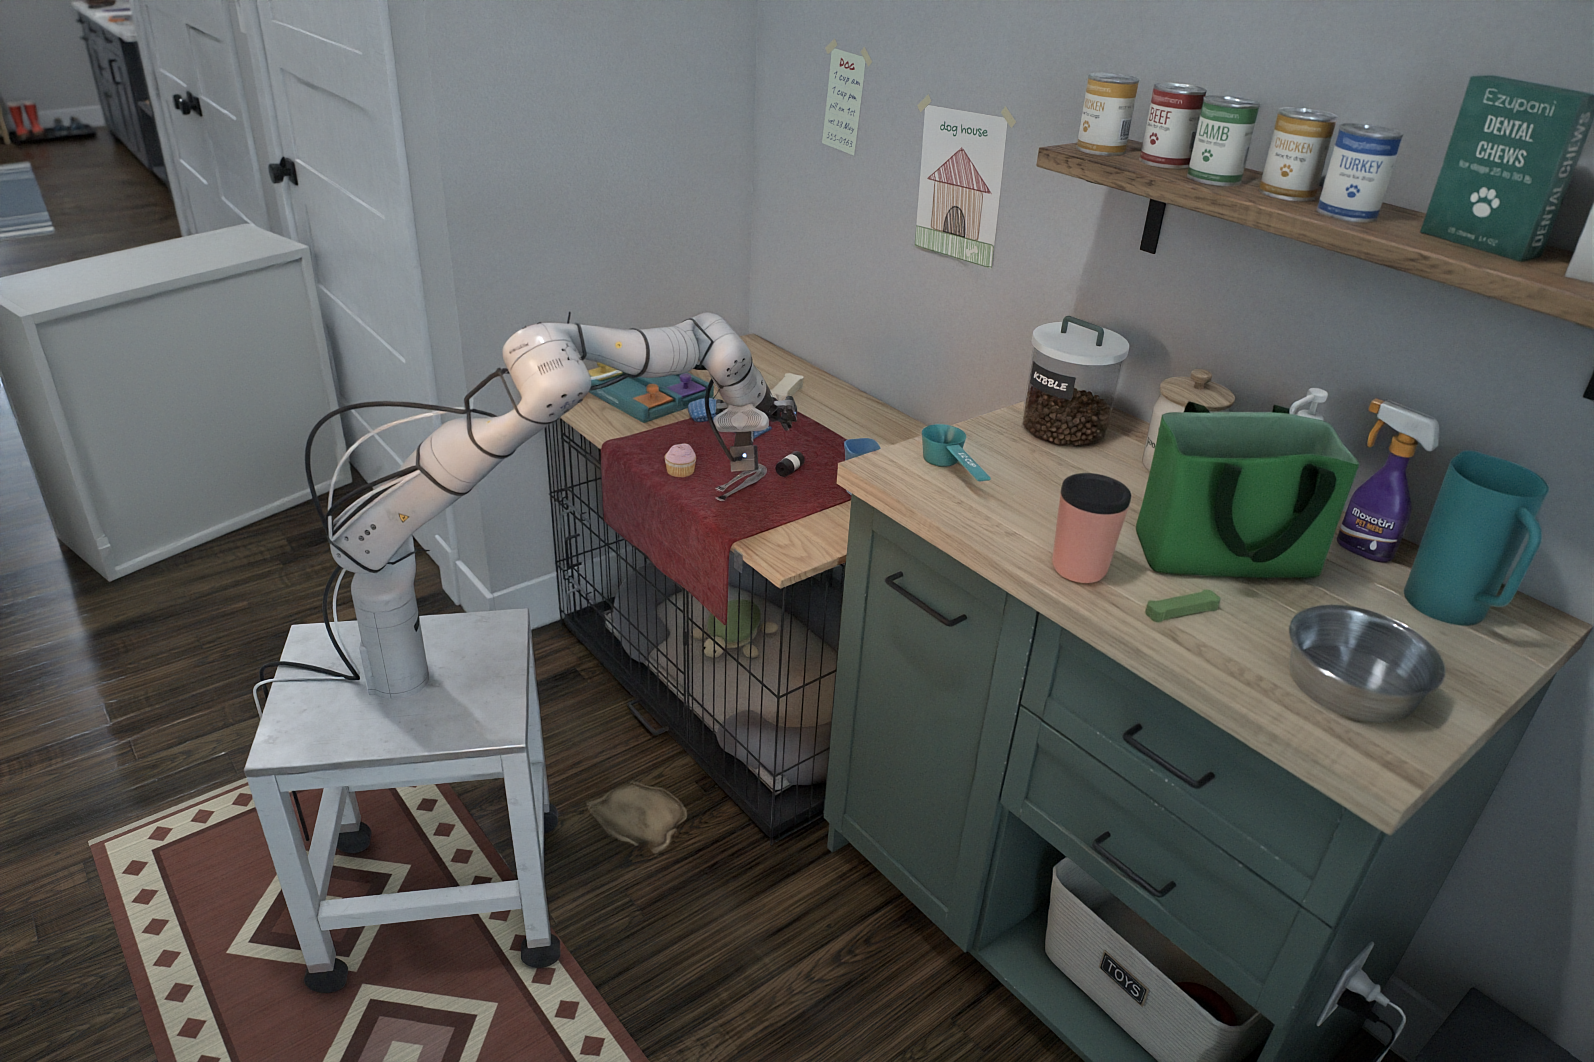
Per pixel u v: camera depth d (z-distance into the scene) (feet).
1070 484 4.627
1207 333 5.728
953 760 5.695
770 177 8.338
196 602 9.179
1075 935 5.774
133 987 5.991
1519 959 5.299
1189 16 5.274
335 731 5.325
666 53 7.577
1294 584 4.783
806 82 7.683
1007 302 6.792
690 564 6.647
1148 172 5.042
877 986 6.268
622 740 7.971
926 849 6.147
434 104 6.741
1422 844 4.456
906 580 5.566
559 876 6.858
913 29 6.736
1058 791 5.101
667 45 7.554
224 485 10.001
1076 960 5.848
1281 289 5.322
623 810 7.373
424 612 9.216
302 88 9.033
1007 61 6.237
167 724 7.864
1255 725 3.977
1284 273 5.284
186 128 13.660
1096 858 4.989
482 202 7.227
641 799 7.470
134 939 6.251
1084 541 4.564
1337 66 4.785
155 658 8.508
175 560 9.712
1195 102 4.998
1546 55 4.129
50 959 6.107
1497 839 5.226
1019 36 6.118
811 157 7.883
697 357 5.086
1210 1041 5.148
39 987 5.945
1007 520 5.158
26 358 8.374
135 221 18.782
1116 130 5.265
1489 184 4.079
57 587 9.264
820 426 7.565
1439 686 4.186
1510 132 3.966
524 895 5.870
